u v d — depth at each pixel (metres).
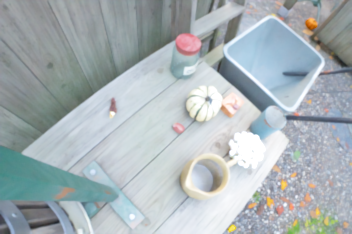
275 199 1.056
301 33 1.667
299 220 1.027
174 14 0.655
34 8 0.389
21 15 0.380
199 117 0.515
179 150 0.522
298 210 1.052
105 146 0.495
